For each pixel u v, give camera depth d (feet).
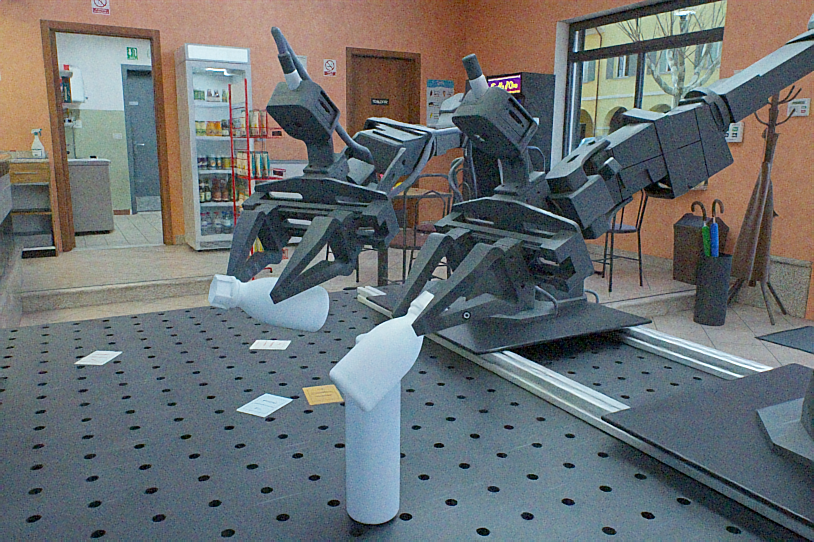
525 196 1.497
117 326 3.771
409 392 2.810
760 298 15.422
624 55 19.300
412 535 1.782
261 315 1.604
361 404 1.356
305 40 22.350
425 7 24.371
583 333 3.334
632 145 1.604
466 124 1.467
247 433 2.398
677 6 17.369
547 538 1.774
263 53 21.728
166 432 2.400
